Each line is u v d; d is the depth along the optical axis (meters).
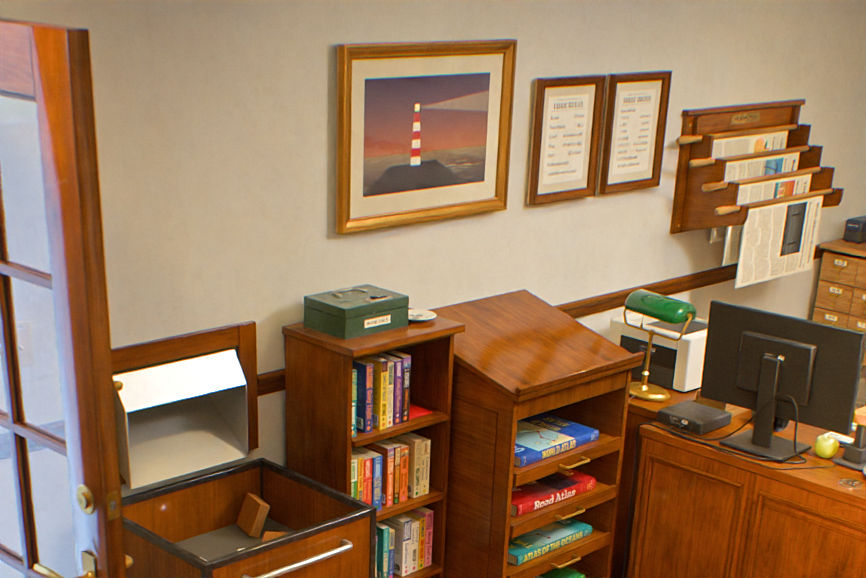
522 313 4.409
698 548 4.392
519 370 4.060
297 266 3.873
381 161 3.938
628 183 4.803
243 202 3.661
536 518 4.223
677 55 4.808
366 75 3.790
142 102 3.339
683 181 5.061
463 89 4.077
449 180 4.164
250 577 3.389
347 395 3.767
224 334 3.743
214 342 3.727
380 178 3.957
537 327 4.344
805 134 5.418
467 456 4.159
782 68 5.315
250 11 3.475
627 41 4.586
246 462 3.941
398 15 3.831
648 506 4.490
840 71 5.632
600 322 5.013
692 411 4.438
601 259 4.889
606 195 4.785
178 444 3.780
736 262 5.198
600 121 4.560
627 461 4.715
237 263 3.715
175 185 3.488
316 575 3.594
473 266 4.409
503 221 4.441
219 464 3.814
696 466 4.303
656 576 4.553
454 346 4.097
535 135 4.369
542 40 4.286
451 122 4.087
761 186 5.144
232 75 3.500
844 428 4.067
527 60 4.268
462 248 4.343
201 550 3.780
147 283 3.527
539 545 4.377
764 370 4.146
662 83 4.755
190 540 3.838
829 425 4.099
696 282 5.358
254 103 3.579
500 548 4.177
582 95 4.476
